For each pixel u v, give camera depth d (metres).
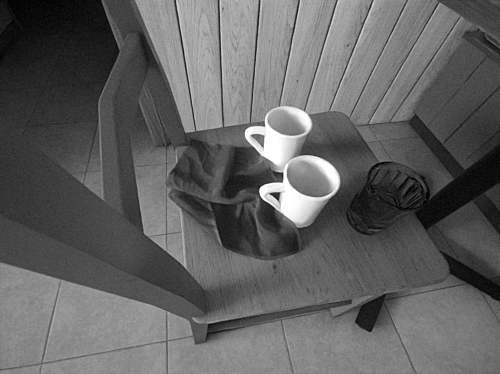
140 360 0.659
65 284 0.764
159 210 0.921
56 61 1.492
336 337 0.700
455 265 0.787
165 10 0.691
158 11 0.690
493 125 0.848
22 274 0.778
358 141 0.506
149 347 0.676
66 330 0.694
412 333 0.710
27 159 0.086
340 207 0.414
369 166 0.468
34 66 1.456
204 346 0.681
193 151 0.476
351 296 0.335
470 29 0.884
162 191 0.969
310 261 0.360
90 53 1.554
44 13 1.883
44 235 0.085
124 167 0.194
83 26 1.766
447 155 1.060
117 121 0.216
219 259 0.359
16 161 0.081
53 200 0.093
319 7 0.748
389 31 0.845
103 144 0.196
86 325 0.702
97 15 1.877
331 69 0.933
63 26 1.761
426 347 0.691
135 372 0.644
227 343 0.686
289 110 0.409
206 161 0.462
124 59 0.270
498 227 0.898
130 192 0.191
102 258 0.115
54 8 1.939
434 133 1.076
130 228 0.149
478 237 0.889
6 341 0.674
